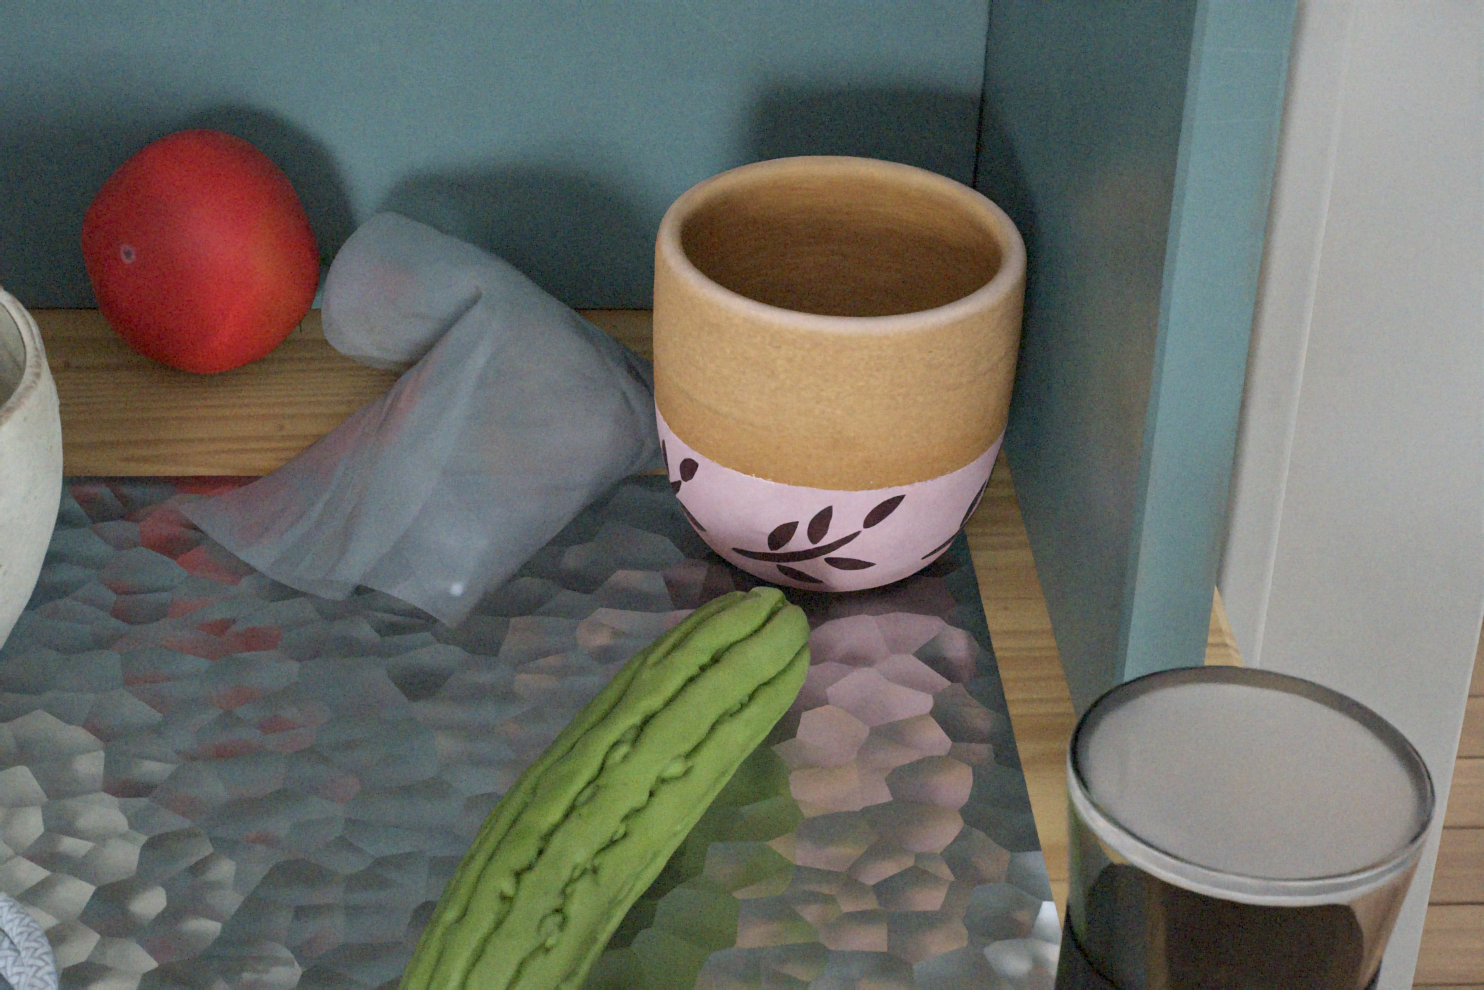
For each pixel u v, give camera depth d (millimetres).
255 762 754
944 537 811
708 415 788
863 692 787
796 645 759
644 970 698
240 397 891
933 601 821
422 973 655
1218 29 650
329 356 912
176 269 850
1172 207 672
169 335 859
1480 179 949
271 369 905
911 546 803
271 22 886
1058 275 799
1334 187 948
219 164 857
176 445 869
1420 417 991
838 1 893
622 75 900
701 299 775
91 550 825
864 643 804
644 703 715
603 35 894
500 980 652
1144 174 699
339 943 702
